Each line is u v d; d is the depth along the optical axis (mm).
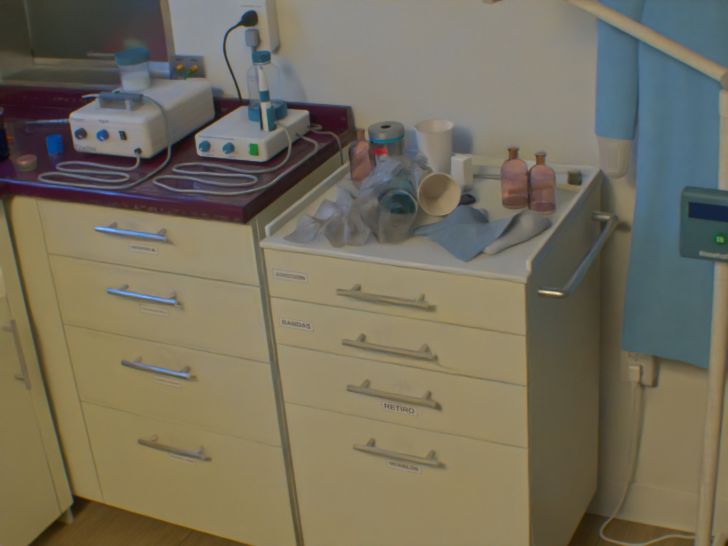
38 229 2501
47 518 2726
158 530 2793
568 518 2438
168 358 2485
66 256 2501
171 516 2705
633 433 2584
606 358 2536
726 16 1928
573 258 2210
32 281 2579
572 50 2279
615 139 2135
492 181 2339
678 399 2497
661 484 2607
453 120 2461
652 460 2591
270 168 2364
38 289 2581
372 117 2544
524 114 2383
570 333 2255
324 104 2558
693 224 1908
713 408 2072
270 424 2432
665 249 2172
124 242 2401
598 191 2318
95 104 2529
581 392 2389
